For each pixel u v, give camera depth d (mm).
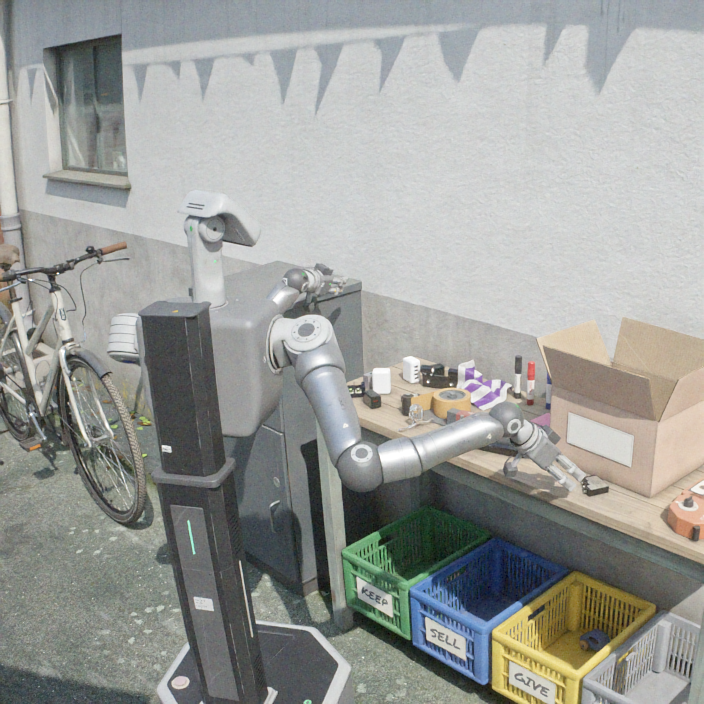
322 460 2504
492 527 2841
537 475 2054
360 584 2621
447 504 2939
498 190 2366
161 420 1676
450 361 2703
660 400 2162
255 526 2908
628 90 2020
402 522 2812
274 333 1771
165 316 1574
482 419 1737
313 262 2954
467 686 2566
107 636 2631
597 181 2166
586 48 2044
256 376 1739
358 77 2536
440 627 2434
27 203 4441
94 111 3774
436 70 2347
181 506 1743
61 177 3961
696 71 1897
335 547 2619
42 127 4045
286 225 2981
